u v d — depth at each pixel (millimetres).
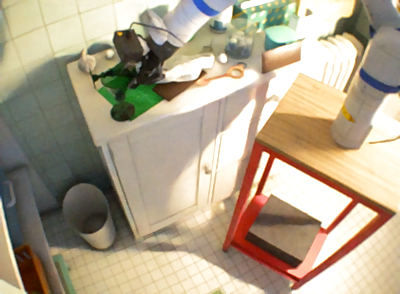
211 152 1161
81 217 1483
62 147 1286
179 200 1344
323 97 875
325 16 1352
